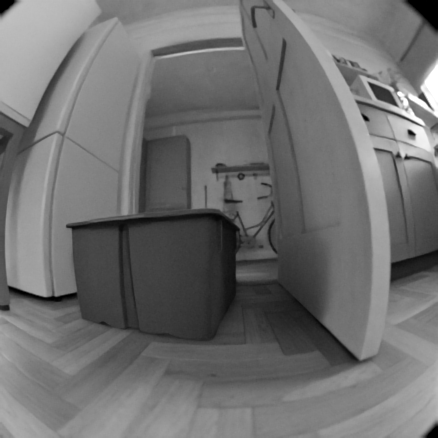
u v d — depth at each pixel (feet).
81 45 2.376
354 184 0.914
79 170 2.678
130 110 4.271
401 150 2.164
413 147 2.129
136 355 1.121
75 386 0.626
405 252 2.040
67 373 0.720
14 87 1.070
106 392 0.661
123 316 1.567
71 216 2.523
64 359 0.856
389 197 2.173
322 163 1.419
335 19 3.604
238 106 11.680
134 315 1.599
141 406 0.611
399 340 0.736
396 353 0.628
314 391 0.634
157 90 9.651
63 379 0.645
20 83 1.145
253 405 0.631
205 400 0.695
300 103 1.618
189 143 11.806
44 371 0.637
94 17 1.877
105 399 0.602
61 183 2.287
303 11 3.820
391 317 1.107
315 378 0.739
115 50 2.994
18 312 1.362
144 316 1.517
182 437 0.437
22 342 0.833
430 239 1.965
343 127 0.906
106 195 3.494
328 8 3.084
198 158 11.984
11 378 0.390
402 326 0.881
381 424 0.210
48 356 0.816
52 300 2.160
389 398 0.330
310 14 3.860
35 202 1.976
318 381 0.705
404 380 0.372
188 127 12.275
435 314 0.719
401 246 2.060
